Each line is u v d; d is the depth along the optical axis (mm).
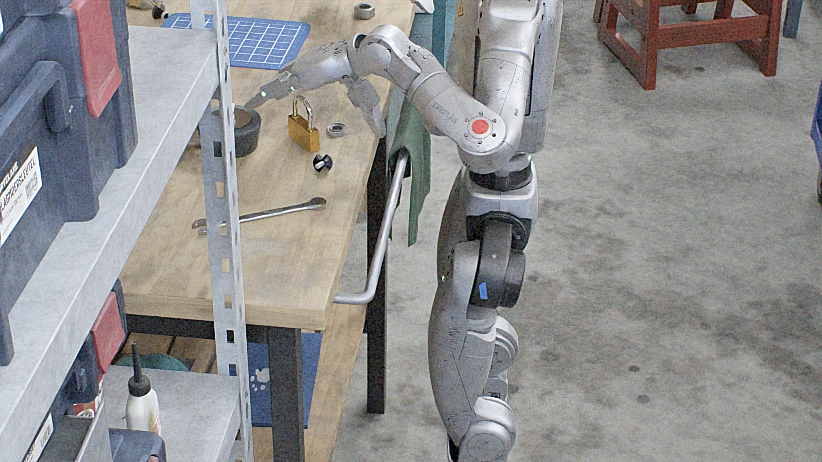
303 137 1894
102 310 1231
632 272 3217
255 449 2311
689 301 3124
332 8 2305
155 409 1470
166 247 1693
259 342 1654
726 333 3025
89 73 1035
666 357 2950
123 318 1288
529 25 1746
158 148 1185
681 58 4187
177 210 1765
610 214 3430
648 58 3960
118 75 1100
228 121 1429
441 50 3647
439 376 2106
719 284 3182
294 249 1694
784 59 4193
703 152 3701
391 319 3047
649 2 3891
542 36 1844
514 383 2867
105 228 1077
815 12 4494
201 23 1386
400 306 3089
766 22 4026
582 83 4034
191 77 1298
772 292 3159
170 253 1682
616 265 3241
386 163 2464
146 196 1160
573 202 3475
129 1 2296
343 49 1775
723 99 3964
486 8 1755
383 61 1747
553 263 3243
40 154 1012
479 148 1679
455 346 2062
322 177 1840
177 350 2533
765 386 2873
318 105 2013
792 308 3108
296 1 2327
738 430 2755
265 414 2373
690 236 3352
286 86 1804
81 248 1053
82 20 1013
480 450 2180
